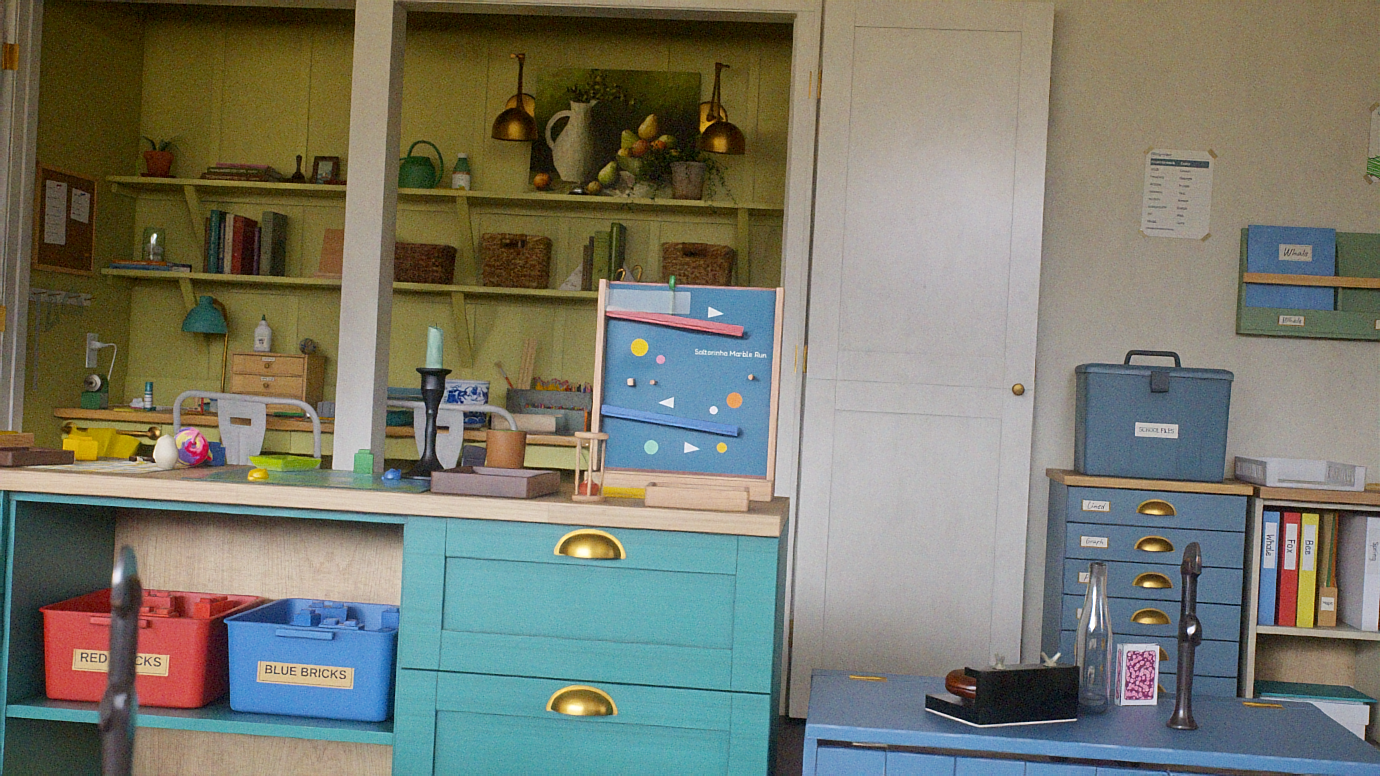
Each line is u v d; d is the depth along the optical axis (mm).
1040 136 4703
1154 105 4773
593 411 2712
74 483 2462
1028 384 4705
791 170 4856
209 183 5742
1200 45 4761
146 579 2858
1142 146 4776
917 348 4740
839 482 4759
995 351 4721
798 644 4760
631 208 5578
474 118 5915
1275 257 4718
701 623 2402
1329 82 4728
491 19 5891
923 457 4738
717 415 2724
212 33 6006
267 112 5987
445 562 2435
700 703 2395
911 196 4742
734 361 2721
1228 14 4754
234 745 2843
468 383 5394
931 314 4737
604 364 2736
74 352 5612
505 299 5885
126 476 2463
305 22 5968
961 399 4722
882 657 4748
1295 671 4711
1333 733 2434
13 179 5111
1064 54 4797
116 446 5489
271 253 5797
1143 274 4775
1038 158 4704
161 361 6022
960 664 4729
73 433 5489
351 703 2522
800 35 4854
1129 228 4779
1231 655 4345
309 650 2525
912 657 4740
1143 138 4776
